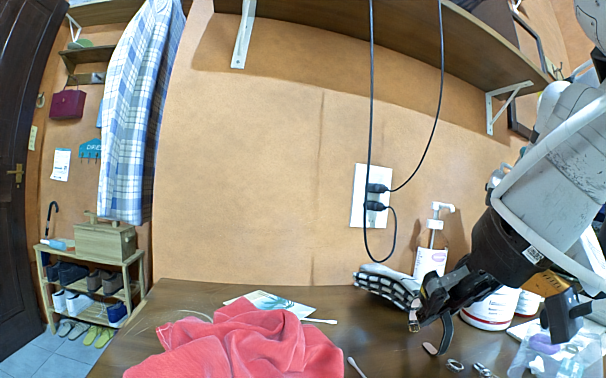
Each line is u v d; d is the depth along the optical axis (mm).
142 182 561
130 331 210
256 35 405
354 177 469
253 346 187
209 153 405
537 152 96
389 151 488
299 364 196
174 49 663
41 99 935
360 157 473
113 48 989
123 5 945
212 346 173
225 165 414
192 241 408
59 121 1071
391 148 489
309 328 276
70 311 935
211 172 408
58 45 936
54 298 898
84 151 1139
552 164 107
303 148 445
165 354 155
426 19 342
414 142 502
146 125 541
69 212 1145
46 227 1011
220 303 327
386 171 480
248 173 424
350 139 465
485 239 161
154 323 240
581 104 81
